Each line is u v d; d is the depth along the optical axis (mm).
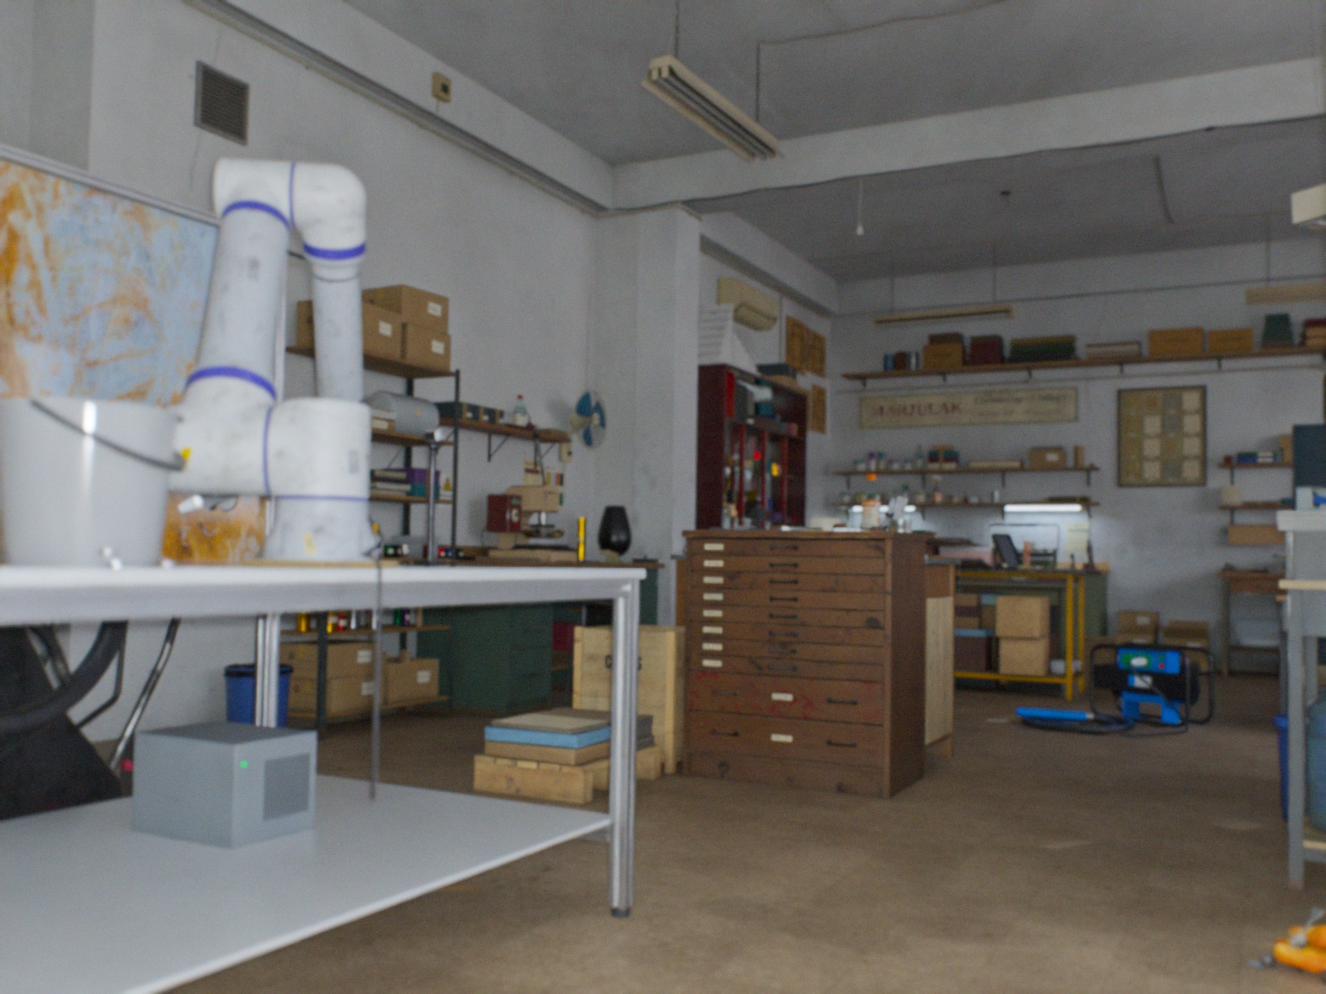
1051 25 6173
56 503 1739
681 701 4947
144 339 3195
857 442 11906
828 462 12023
